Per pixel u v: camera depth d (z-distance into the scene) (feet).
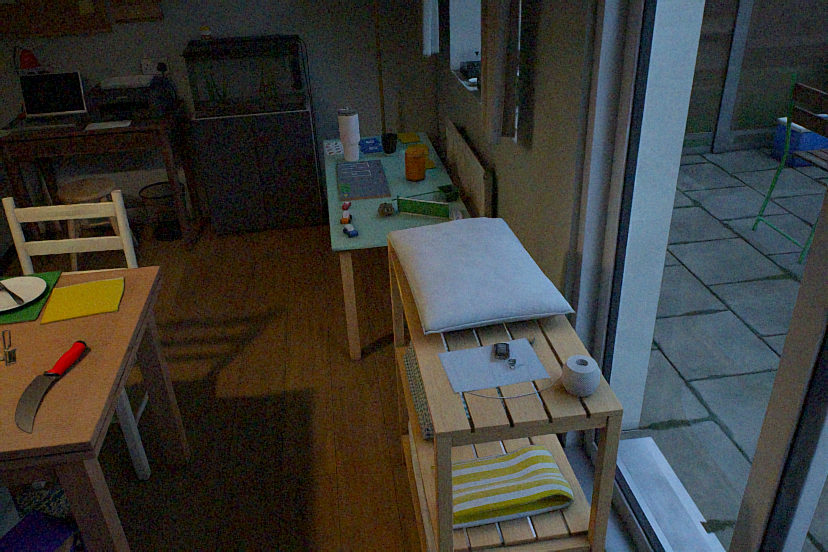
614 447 4.335
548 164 7.124
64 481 4.986
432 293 5.059
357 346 9.427
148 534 7.036
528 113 7.639
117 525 5.456
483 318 4.885
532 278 5.162
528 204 8.018
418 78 13.430
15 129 11.565
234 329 10.379
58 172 13.370
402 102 13.616
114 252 12.931
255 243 12.992
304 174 12.799
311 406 8.707
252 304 11.006
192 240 13.240
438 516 4.429
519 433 4.186
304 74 13.103
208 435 8.317
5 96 12.578
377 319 10.440
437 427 4.118
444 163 13.657
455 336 4.960
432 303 4.971
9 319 6.123
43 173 13.073
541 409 4.218
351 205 9.701
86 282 6.679
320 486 7.506
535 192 7.689
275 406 8.740
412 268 5.471
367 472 7.657
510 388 4.410
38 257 12.892
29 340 5.840
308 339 10.048
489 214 9.571
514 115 7.459
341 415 8.527
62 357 5.454
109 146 11.741
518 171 8.299
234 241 13.112
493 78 7.035
